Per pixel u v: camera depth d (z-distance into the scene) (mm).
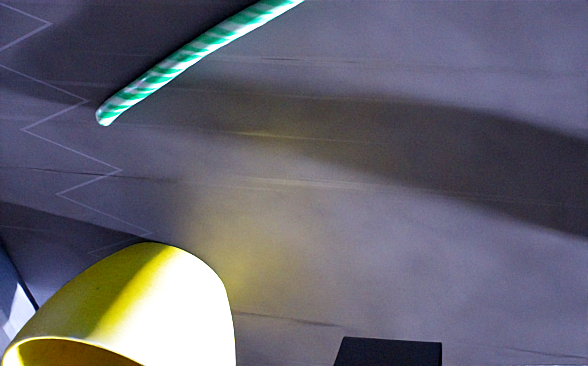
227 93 505
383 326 588
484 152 483
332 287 578
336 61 473
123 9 489
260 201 549
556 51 436
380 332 592
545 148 471
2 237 637
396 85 472
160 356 536
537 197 492
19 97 549
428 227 526
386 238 540
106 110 525
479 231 517
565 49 434
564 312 538
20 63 532
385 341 101
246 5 467
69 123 552
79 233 612
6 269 657
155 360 534
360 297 577
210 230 576
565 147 468
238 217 562
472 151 485
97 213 595
